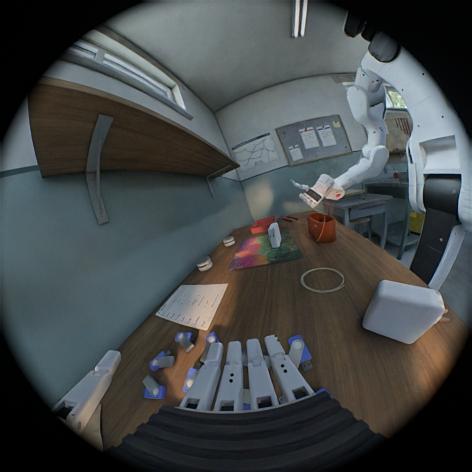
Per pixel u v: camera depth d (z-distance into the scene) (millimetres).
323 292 172
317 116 850
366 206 711
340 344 82
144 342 163
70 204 115
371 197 724
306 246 348
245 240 615
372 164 252
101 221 190
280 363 53
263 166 1391
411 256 484
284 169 1320
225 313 217
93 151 111
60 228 94
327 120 820
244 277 321
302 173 1262
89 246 159
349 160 944
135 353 132
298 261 296
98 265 173
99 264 176
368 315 74
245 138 1290
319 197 427
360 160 320
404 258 546
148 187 348
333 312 129
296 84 697
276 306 193
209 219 702
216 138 1105
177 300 302
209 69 478
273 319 169
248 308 213
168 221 423
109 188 215
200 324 202
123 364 100
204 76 552
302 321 143
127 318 200
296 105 869
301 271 255
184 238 488
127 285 233
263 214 1664
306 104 816
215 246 703
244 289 273
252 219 1748
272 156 1294
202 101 920
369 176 296
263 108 1020
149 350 144
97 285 159
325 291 172
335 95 588
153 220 359
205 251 606
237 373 50
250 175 1496
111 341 134
